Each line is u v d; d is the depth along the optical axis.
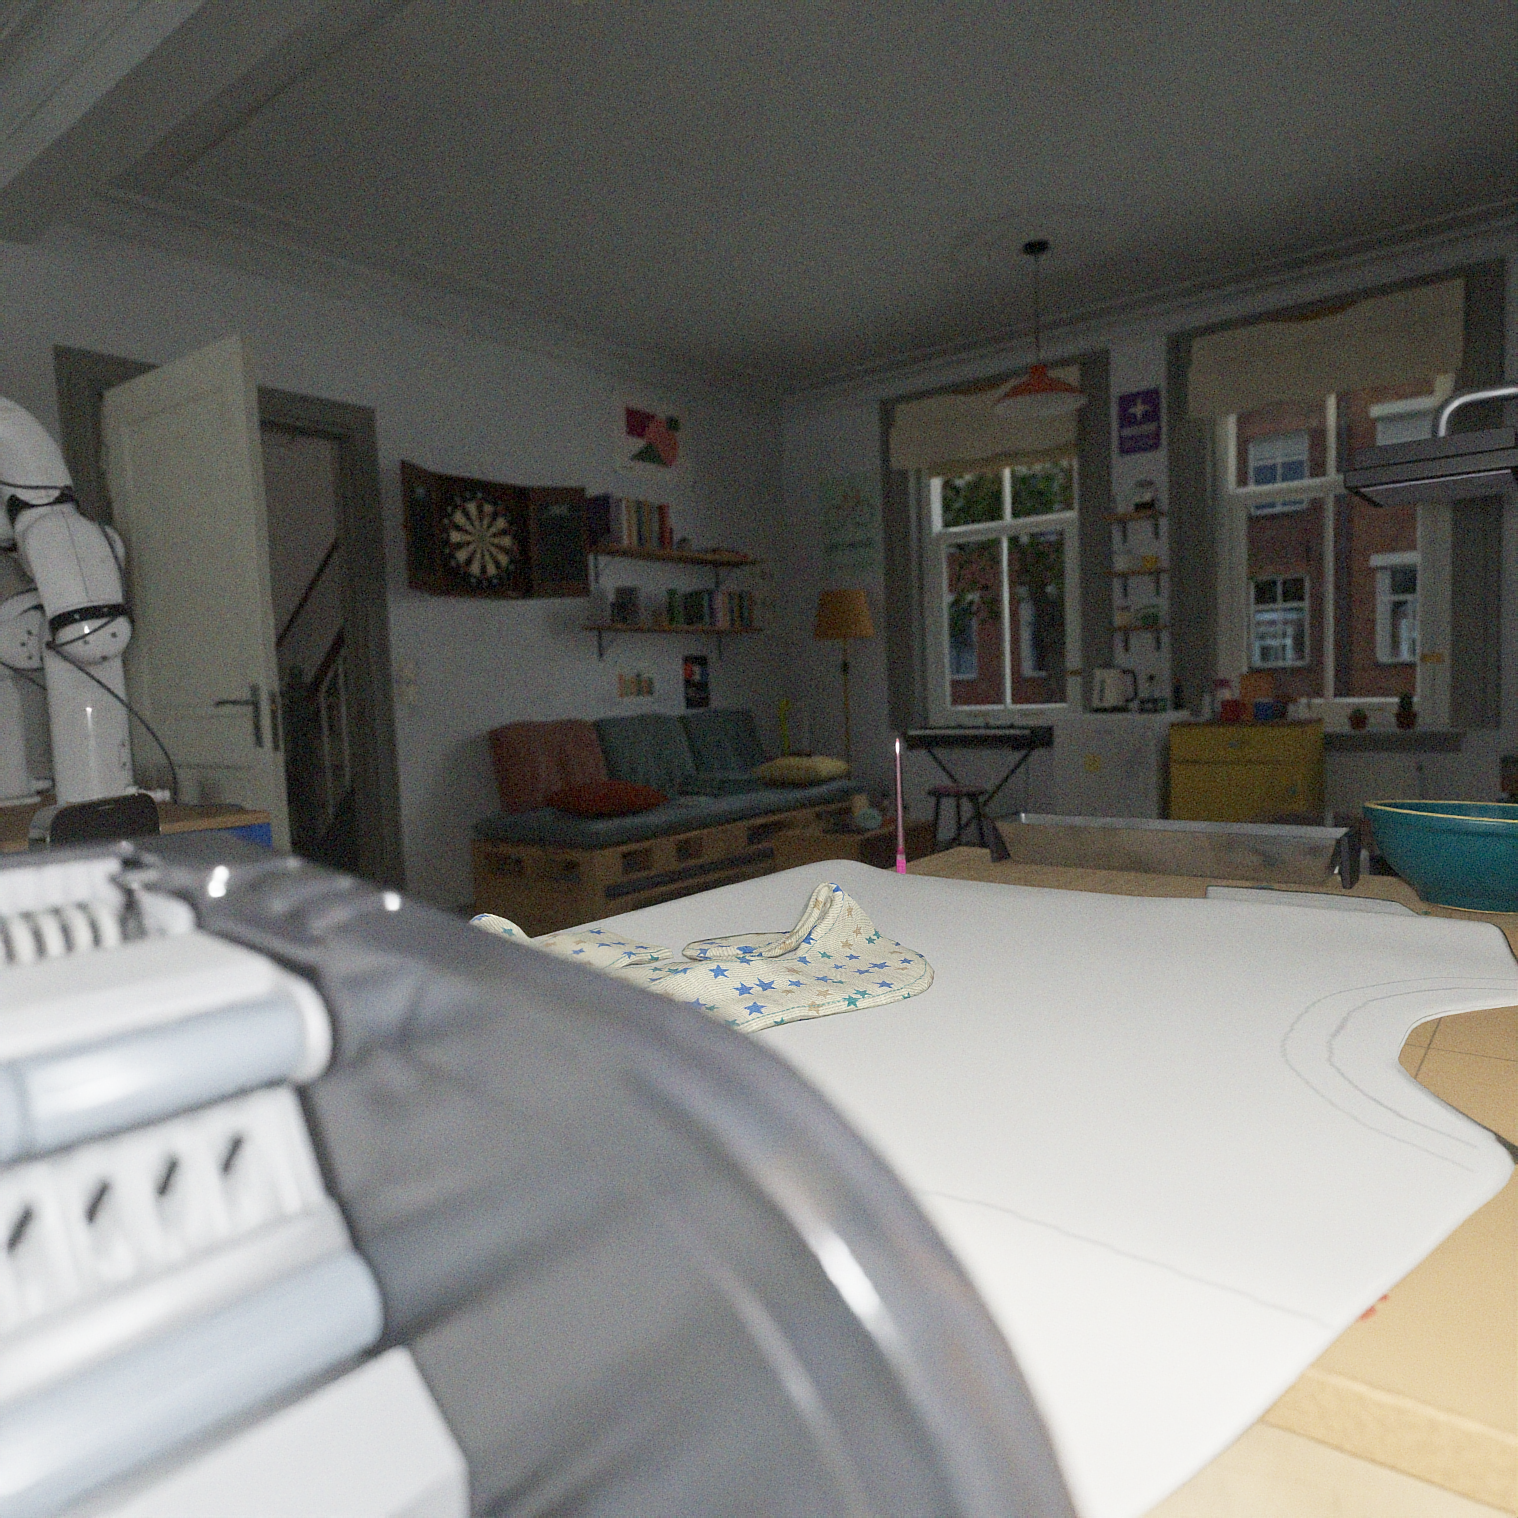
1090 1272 0.278
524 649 4.933
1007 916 0.699
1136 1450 0.237
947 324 5.085
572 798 4.395
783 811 5.277
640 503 5.254
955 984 0.553
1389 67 3.029
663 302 4.647
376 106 3.023
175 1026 0.132
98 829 0.394
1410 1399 0.233
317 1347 0.133
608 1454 0.113
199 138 3.156
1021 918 0.693
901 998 0.525
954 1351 0.092
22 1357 0.115
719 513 6.010
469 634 4.691
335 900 0.155
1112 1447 0.239
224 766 3.257
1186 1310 0.262
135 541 3.492
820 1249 0.093
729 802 4.975
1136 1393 0.248
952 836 5.964
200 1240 0.133
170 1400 0.120
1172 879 0.908
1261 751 4.461
